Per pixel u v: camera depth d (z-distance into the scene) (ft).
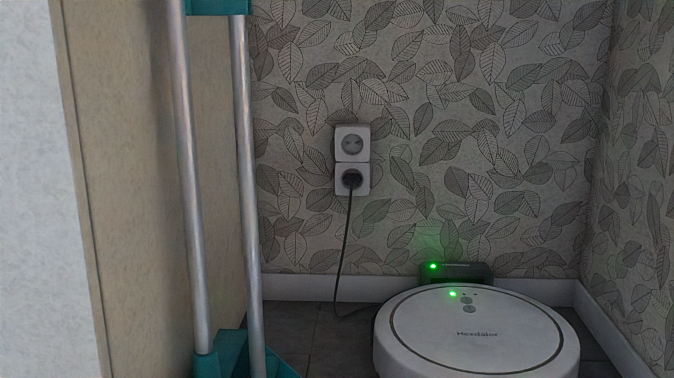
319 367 3.016
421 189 3.497
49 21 1.373
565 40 3.207
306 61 3.305
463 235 3.572
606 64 3.233
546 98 3.305
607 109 3.211
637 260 2.829
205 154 2.648
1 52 1.400
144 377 1.956
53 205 1.512
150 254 1.995
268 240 3.640
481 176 3.457
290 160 3.481
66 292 1.586
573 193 3.462
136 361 1.887
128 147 1.802
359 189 3.371
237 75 2.092
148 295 1.982
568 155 3.396
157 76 2.039
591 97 3.292
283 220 3.596
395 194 3.514
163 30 2.092
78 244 1.541
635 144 2.867
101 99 1.617
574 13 3.164
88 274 1.571
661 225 2.602
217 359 2.301
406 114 3.368
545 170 3.428
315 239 3.624
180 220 2.309
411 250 3.617
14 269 1.572
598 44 3.206
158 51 2.045
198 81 2.525
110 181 1.680
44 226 1.531
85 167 1.540
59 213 1.518
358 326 3.422
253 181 2.226
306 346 3.210
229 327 3.166
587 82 3.269
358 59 3.288
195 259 2.143
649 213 2.715
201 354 2.260
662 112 2.606
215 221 2.836
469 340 2.779
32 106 1.436
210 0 2.005
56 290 1.585
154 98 2.013
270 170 3.505
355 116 3.385
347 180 3.281
